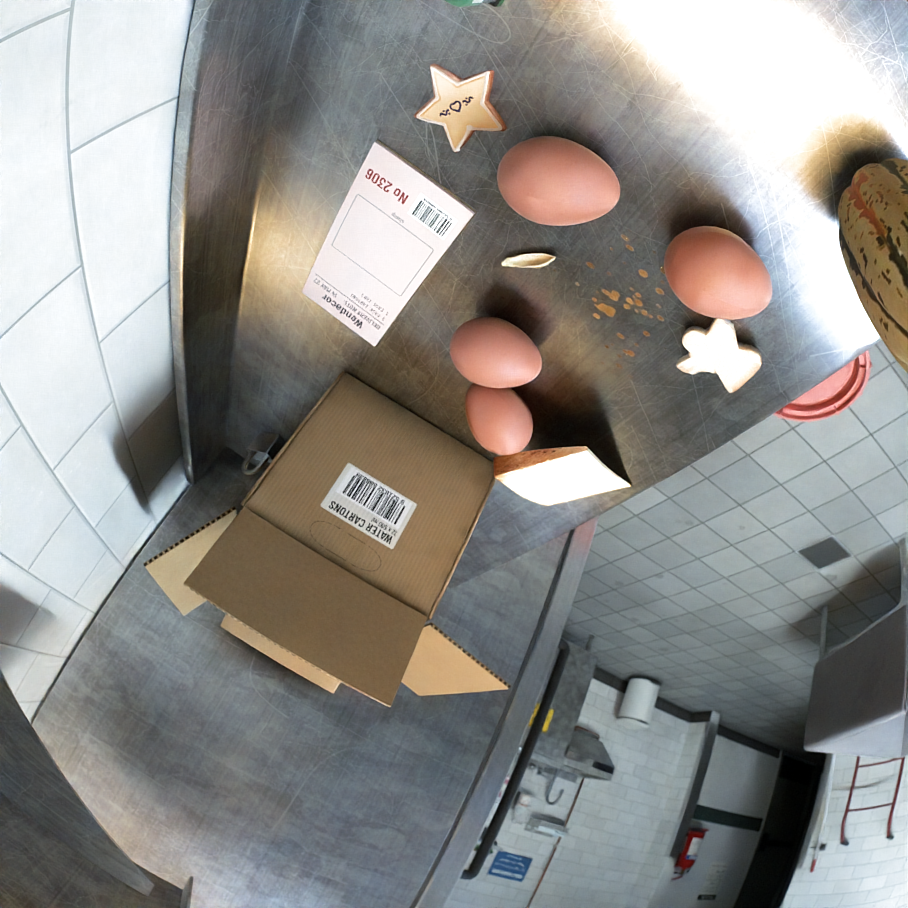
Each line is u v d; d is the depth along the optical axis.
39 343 0.296
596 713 3.336
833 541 1.639
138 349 0.453
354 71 0.315
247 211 0.447
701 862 2.941
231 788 0.655
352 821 0.701
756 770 3.584
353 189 0.392
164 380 0.552
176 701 0.690
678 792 3.126
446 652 0.501
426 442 0.576
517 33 0.257
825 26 0.165
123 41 0.191
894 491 1.336
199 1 0.207
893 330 0.166
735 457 1.588
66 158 0.218
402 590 0.484
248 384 0.699
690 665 2.931
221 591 0.398
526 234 0.370
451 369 0.513
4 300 0.236
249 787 0.668
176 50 0.236
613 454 0.505
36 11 0.117
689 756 3.315
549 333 0.431
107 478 0.534
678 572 2.213
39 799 0.291
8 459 0.319
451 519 0.541
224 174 0.365
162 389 0.561
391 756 0.787
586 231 0.348
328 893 0.612
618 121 0.278
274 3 0.252
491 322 0.413
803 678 2.526
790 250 0.284
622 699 3.467
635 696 3.254
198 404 0.642
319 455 0.522
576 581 1.107
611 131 0.285
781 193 0.260
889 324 0.168
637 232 0.331
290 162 0.398
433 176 0.363
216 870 0.564
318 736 0.758
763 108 0.227
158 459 0.669
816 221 0.260
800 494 1.561
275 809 0.665
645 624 2.723
